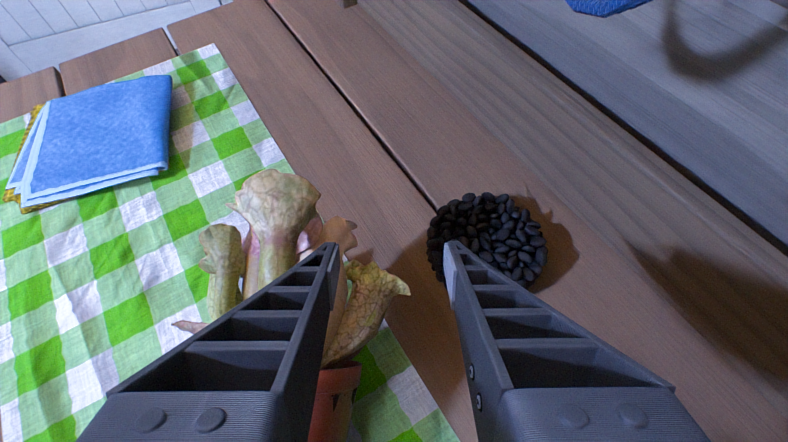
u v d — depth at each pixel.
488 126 0.405
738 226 0.243
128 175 0.380
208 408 0.068
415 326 0.310
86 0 1.627
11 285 0.341
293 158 0.403
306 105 0.442
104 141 0.402
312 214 0.220
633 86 0.305
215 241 0.214
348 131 0.419
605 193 0.309
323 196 0.377
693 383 0.281
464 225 0.327
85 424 0.282
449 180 0.381
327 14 0.530
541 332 0.098
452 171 0.387
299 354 0.084
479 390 0.090
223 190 0.385
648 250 0.299
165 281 0.337
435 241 0.312
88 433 0.064
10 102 0.465
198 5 1.786
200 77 0.472
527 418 0.067
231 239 0.217
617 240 0.322
